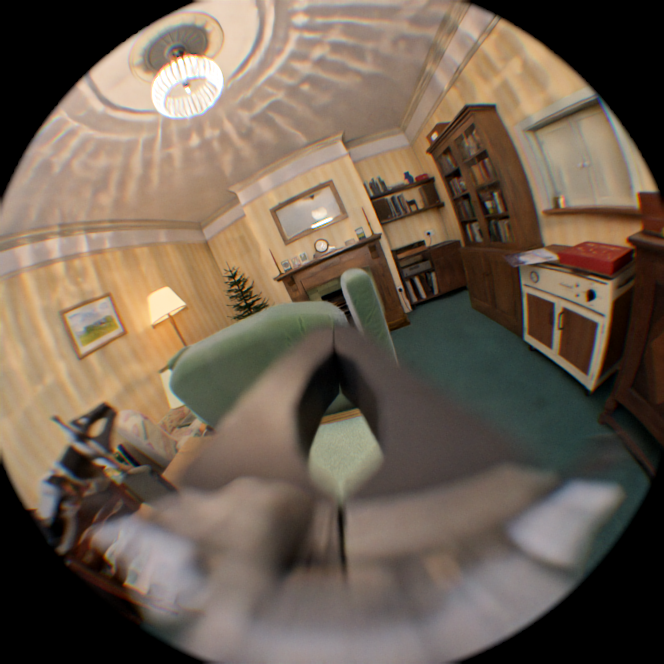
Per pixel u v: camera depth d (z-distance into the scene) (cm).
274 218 250.2
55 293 72.3
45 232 54.2
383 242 254.8
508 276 127.2
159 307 159.0
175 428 144.8
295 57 64.5
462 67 58.2
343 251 246.5
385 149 232.1
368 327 60.3
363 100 136.9
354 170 221.6
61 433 55.3
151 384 153.7
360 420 49.3
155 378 160.4
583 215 55.6
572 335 66.5
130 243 158.1
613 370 48.2
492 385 113.5
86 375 92.2
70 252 85.7
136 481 32.1
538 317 94.4
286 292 291.1
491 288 159.0
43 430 41.3
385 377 6.1
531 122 50.8
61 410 61.9
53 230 62.3
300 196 237.2
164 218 201.4
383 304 279.9
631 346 26.9
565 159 50.0
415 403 5.0
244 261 313.4
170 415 147.9
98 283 117.2
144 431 81.5
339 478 36.0
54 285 71.2
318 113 145.0
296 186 234.9
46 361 58.9
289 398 5.8
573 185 55.7
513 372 111.5
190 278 249.0
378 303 58.2
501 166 87.6
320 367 7.5
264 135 152.8
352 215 245.1
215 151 141.3
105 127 39.2
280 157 211.4
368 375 6.3
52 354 65.3
